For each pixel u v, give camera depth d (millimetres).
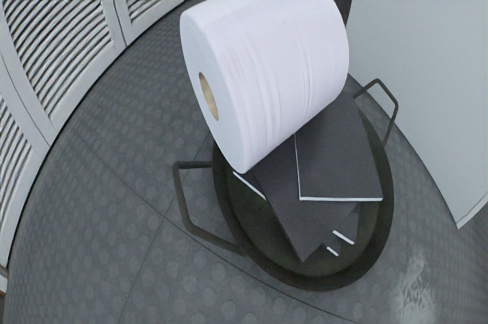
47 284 211
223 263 280
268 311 248
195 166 281
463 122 206
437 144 306
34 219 273
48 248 249
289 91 196
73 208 304
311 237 256
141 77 504
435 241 268
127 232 294
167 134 395
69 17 305
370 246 275
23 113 234
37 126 303
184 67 512
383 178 330
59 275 230
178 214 314
